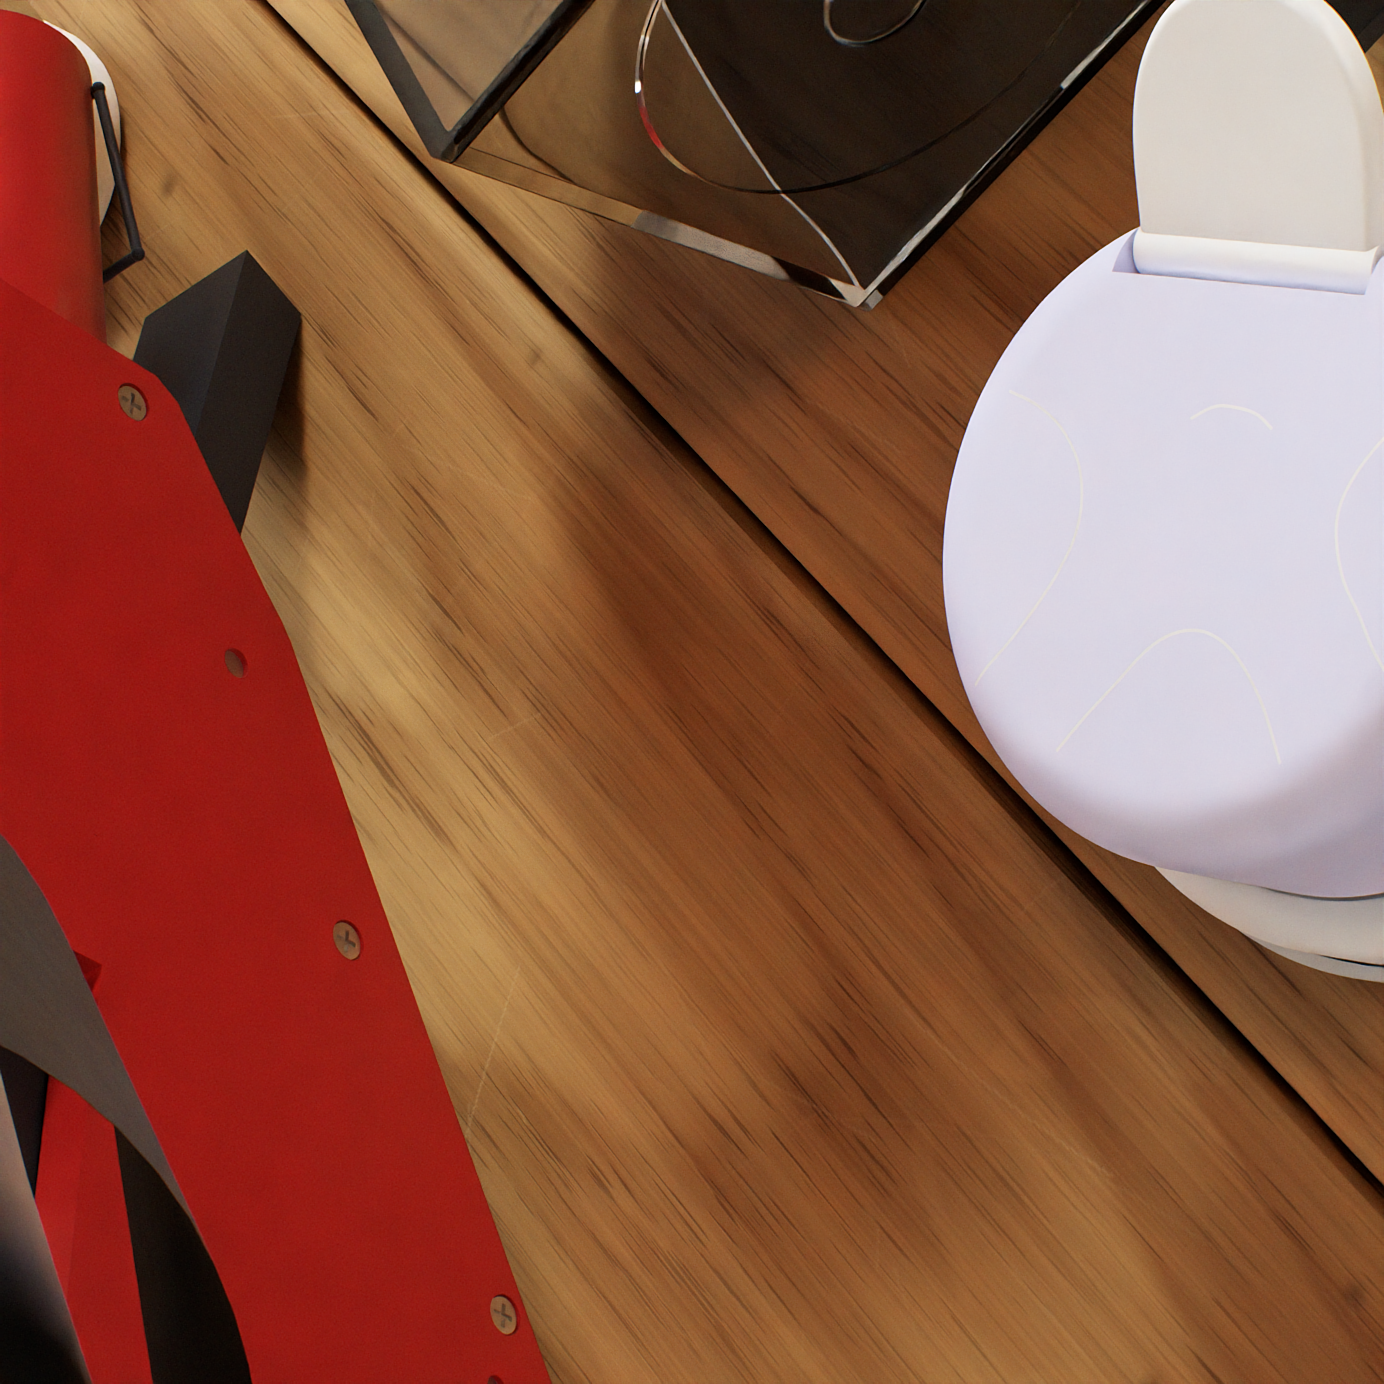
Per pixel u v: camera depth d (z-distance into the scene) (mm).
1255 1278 395
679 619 466
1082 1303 410
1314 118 347
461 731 488
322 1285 435
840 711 446
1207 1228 400
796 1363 435
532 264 494
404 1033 463
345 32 526
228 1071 437
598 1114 462
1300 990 397
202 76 546
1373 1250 386
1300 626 344
